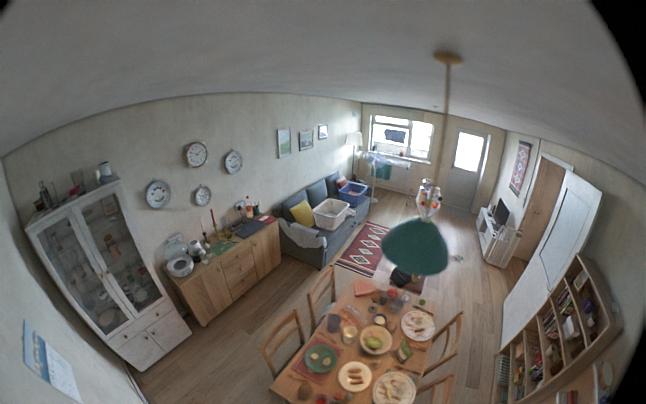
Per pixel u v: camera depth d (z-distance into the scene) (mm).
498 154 3322
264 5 266
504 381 939
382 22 317
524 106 580
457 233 3539
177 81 864
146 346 1383
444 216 4162
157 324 1484
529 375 632
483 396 984
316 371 1024
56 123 578
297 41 508
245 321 2147
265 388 1474
